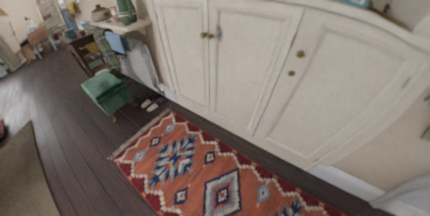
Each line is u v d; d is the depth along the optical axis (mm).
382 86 390
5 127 1118
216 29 640
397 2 317
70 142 1080
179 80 1132
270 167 958
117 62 1103
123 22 825
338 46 415
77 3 1292
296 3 395
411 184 441
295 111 684
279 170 940
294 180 887
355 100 480
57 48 2966
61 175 869
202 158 1009
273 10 460
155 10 784
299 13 420
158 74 1315
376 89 409
